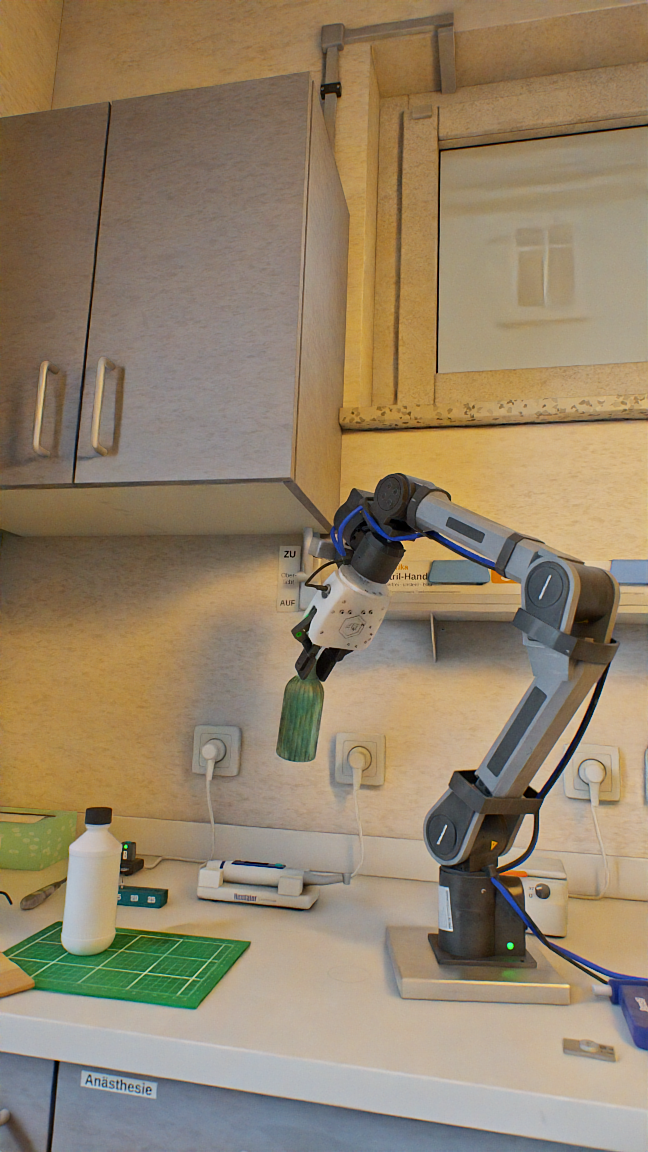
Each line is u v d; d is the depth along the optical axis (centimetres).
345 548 102.6
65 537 137.0
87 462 100.9
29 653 134.4
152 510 113.9
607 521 116.6
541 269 142.1
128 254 105.5
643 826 107.9
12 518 123.4
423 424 124.5
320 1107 57.5
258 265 100.6
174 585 130.6
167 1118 59.8
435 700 117.4
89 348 104.1
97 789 127.1
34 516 121.2
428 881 111.7
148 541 133.2
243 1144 58.2
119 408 101.4
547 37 138.5
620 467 117.6
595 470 118.3
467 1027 62.9
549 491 119.3
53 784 129.0
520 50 141.5
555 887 89.9
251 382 97.7
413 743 117.0
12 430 104.5
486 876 74.9
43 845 110.1
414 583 108.6
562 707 69.8
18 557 138.5
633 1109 51.3
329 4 145.2
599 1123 51.5
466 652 117.7
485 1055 58.1
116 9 156.7
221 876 97.5
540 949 83.2
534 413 118.1
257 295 99.8
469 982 68.3
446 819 75.6
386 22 141.6
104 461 100.4
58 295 106.9
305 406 101.3
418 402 138.4
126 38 154.7
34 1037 61.2
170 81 150.3
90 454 101.1
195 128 106.8
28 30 147.7
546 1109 52.4
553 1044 60.3
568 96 142.7
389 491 90.8
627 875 105.8
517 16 135.7
